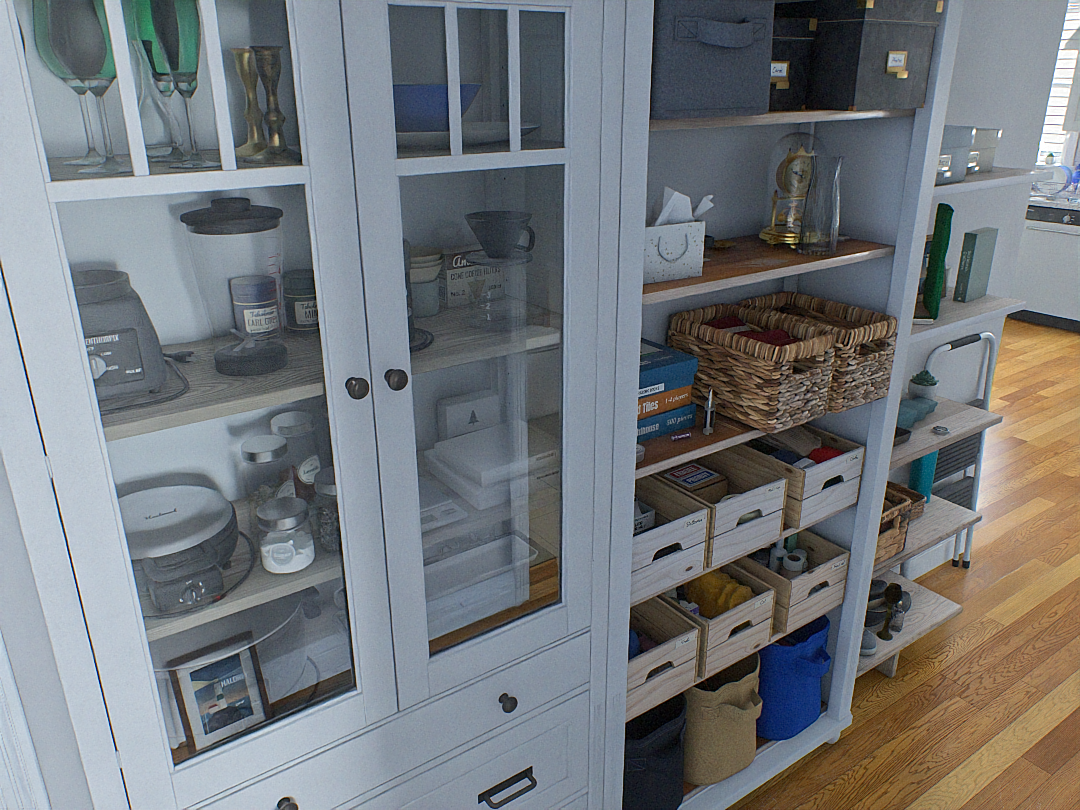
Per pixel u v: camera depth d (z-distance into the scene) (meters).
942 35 1.714
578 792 1.753
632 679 1.797
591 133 1.282
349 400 1.178
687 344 1.914
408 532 1.304
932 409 2.587
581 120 1.264
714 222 1.965
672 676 1.877
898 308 1.925
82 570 1.035
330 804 1.374
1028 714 2.513
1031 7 2.536
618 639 1.679
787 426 1.797
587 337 1.398
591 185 1.311
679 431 1.802
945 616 2.759
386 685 1.369
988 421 2.521
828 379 1.835
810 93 1.684
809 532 2.270
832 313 2.047
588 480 1.498
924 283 2.442
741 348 1.783
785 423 1.786
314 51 1.013
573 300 1.357
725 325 1.953
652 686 1.845
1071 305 6.064
